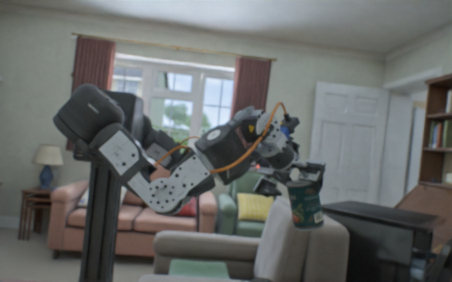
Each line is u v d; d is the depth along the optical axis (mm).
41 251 3221
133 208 3426
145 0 3330
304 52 4125
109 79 3851
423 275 1755
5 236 3542
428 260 2172
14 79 3858
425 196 2796
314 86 4139
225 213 3123
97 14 3852
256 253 1916
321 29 3602
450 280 1644
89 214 798
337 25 3447
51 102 3893
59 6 3741
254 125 635
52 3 3673
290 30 3728
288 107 4116
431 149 2889
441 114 2812
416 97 4928
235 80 3967
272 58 4017
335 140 4036
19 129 3868
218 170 610
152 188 597
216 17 3577
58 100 3899
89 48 3829
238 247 1914
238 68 3992
